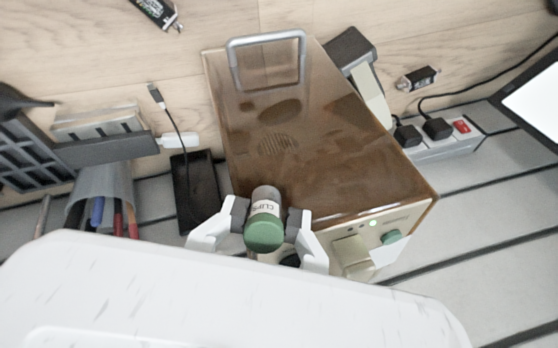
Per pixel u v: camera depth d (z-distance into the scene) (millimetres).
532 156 544
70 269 119
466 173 518
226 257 135
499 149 555
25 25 311
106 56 352
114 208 435
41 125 393
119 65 363
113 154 392
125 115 372
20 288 112
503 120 608
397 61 499
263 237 158
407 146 485
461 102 649
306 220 171
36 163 411
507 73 621
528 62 615
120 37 341
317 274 137
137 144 392
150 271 124
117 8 320
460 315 371
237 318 116
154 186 499
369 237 253
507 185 501
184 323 112
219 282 125
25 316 106
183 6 336
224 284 125
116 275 120
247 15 364
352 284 137
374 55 380
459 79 587
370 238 256
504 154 547
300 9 379
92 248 127
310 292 129
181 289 120
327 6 388
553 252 427
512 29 530
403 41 471
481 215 463
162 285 120
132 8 324
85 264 122
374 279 397
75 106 386
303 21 392
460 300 383
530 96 459
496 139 573
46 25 315
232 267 131
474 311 375
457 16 470
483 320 369
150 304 115
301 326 119
